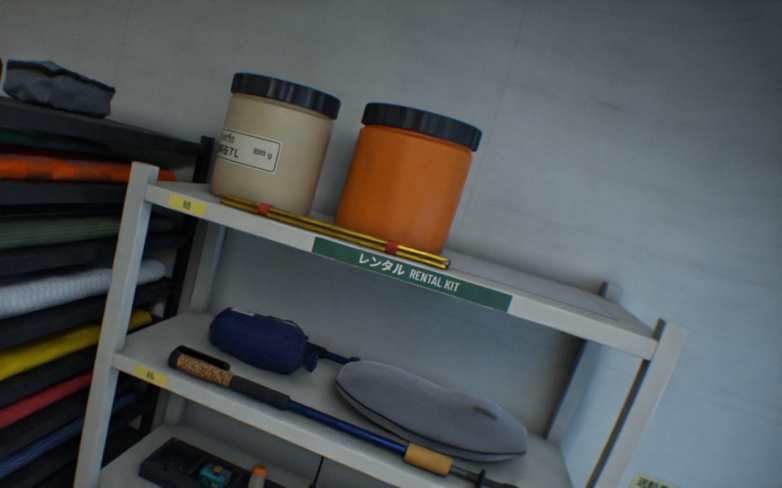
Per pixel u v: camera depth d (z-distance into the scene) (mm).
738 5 943
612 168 1044
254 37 1256
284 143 961
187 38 1312
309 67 1224
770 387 1002
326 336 1302
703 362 1030
